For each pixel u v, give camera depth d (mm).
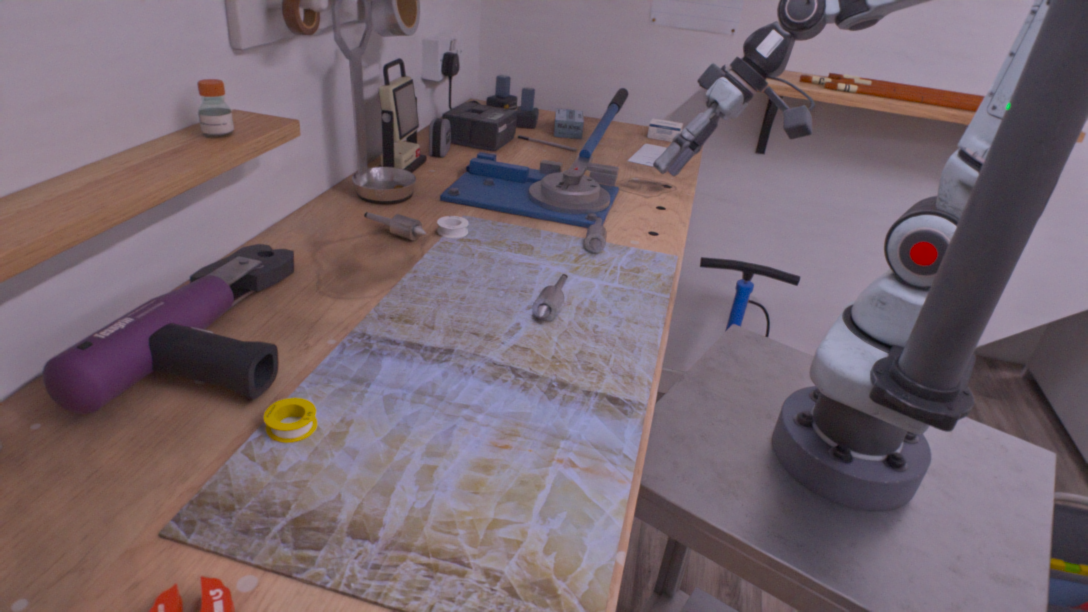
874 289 681
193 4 790
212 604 467
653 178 1367
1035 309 1729
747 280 1735
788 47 698
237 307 830
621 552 564
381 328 812
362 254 978
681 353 2064
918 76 1545
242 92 908
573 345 817
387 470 616
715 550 720
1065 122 472
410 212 1119
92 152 698
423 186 1222
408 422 674
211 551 527
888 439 732
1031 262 1676
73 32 647
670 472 766
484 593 515
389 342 789
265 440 634
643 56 1680
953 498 767
